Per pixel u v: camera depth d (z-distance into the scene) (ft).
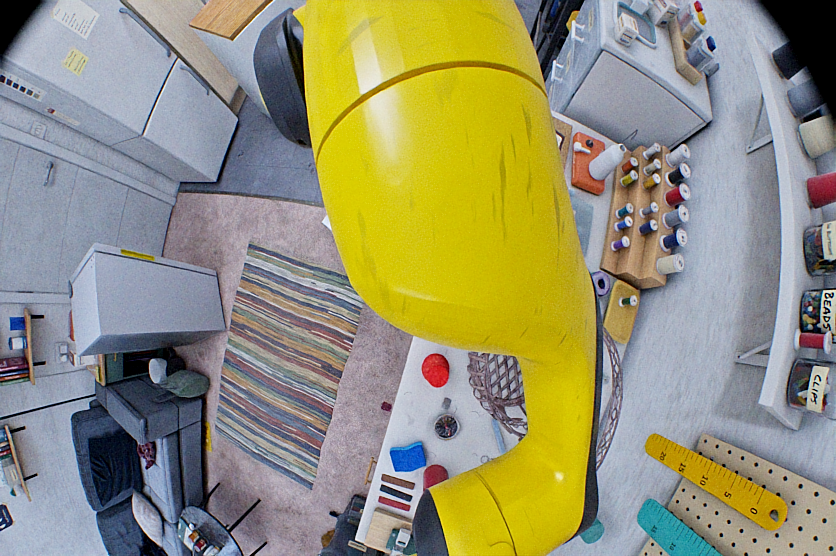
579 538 1.644
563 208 0.204
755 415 0.584
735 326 0.781
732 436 0.699
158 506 4.270
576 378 0.377
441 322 0.254
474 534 0.457
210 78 3.004
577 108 1.471
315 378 4.752
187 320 3.820
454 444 2.043
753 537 0.386
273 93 0.344
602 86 1.146
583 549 1.545
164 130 2.700
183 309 3.746
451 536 0.464
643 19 0.658
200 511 4.156
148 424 3.500
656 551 0.898
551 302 0.244
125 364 4.333
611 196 1.598
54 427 2.653
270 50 0.280
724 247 0.858
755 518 0.395
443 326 0.260
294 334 4.698
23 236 1.469
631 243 1.472
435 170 0.166
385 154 0.171
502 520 0.469
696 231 1.096
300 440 4.979
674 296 1.312
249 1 1.546
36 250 1.808
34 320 2.050
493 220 0.183
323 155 0.216
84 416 3.004
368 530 2.189
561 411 0.443
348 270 0.288
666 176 1.202
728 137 0.658
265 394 4.957
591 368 0.369
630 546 1.139
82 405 3.405
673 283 1.330
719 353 0.882
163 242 4.869
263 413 5.025
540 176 0.176
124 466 3.723
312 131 0.224
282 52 0.266
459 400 1.992
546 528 0.457
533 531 0.454
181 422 4.388
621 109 1.229
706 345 0.989
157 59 1.821
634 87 0.986
